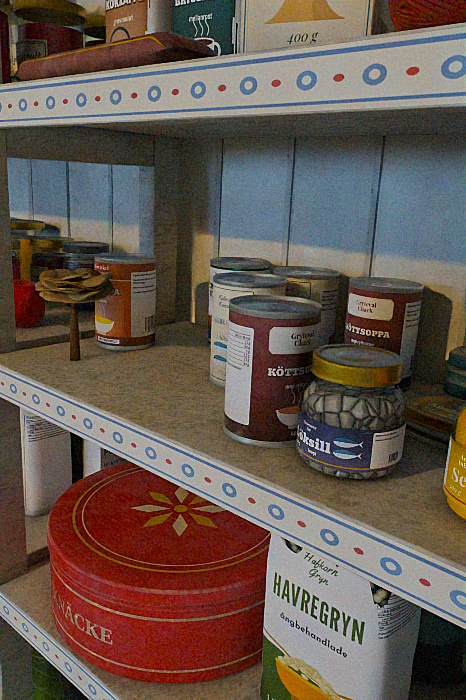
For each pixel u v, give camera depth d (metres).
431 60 0.309
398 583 0.375
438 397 0.554
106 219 1.014
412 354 0.635
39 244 0.990
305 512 0.415
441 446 0.503
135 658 0.631
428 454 0.491
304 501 0.414
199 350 0.764
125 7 0.668
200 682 0.642
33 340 0.782
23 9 0.779
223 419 0.544
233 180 0.821
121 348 0.747
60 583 0.673
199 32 0.606
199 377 0.658
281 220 0.780
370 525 0.383
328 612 0.530
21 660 0.831
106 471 0.845
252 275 0.663
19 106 0.559
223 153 0.827
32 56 0.743
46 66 0.573
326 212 0.734
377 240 0.697
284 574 0.560
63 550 0.663
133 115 0.461
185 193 0.884
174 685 0.637
